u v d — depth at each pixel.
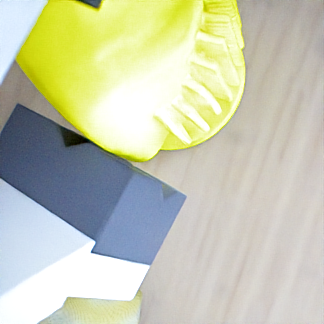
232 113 0.104
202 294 0.109
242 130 0.106
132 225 0.068
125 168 0.064
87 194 0.065
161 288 0.109
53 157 0.066
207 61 0.059
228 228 0.107
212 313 0.109
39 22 0.055
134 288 0.077
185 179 0.107
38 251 0.059
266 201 0.107
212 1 0.060
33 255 0.059
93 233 0.064
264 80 0.105
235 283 0.108
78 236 0.063
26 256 0.058
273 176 0.106
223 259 0.108
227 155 0.106
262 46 0.104
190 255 0.108
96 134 0.061
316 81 0.104
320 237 0.107
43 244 0.060
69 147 0.066
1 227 0.061
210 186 0.107
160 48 0.058
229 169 0.107
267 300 0.108
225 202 0.107
